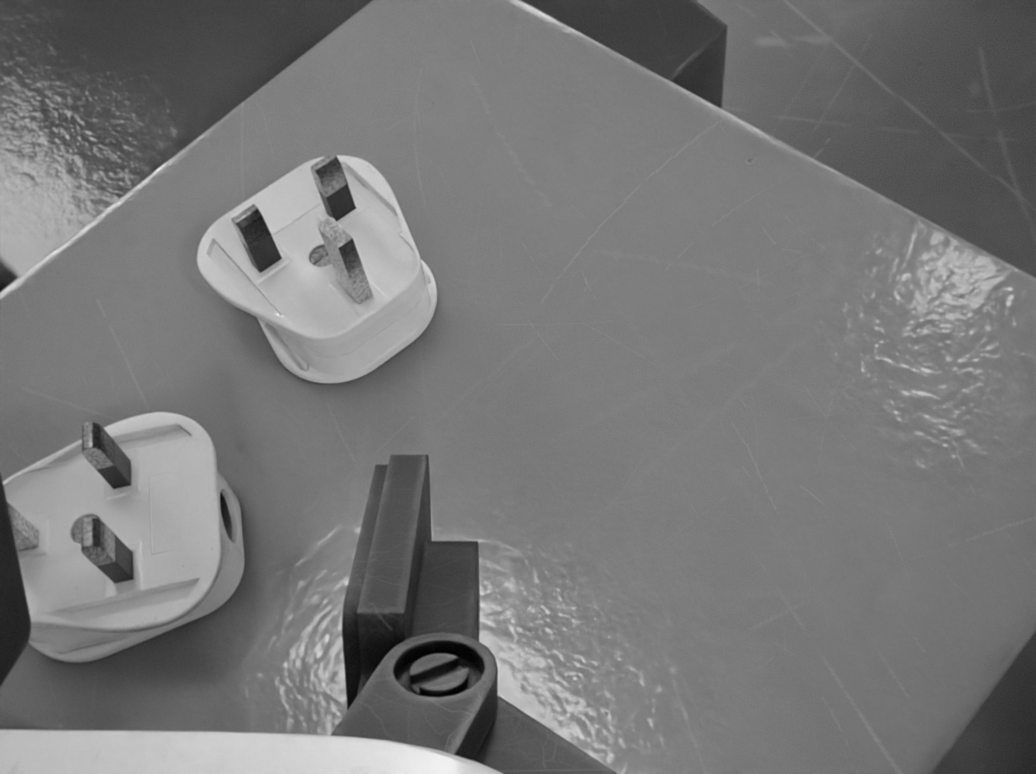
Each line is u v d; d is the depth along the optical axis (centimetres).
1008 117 133.1
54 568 24.0
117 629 23.1
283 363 28.1
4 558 16.1
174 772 8.4
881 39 141.7
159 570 23.7
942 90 136.3
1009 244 124.0
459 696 11.3
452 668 12.0
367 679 12.5
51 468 25.3
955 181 129.2
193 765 8.4
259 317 27.0
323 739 8.7
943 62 138.6
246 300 27.0
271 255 27.3
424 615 13.5
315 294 27.0
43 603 23.6
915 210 127.7
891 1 144.9
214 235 28.3
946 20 142.2
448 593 14.0
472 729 11.1
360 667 12.7
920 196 128.6
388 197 28.2
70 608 23.6
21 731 8.8
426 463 15.5
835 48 141.8
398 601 12.4
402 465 15.3
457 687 11.6
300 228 28.1
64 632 24.4
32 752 8.5
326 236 25.1
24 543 24.1
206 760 8.5
